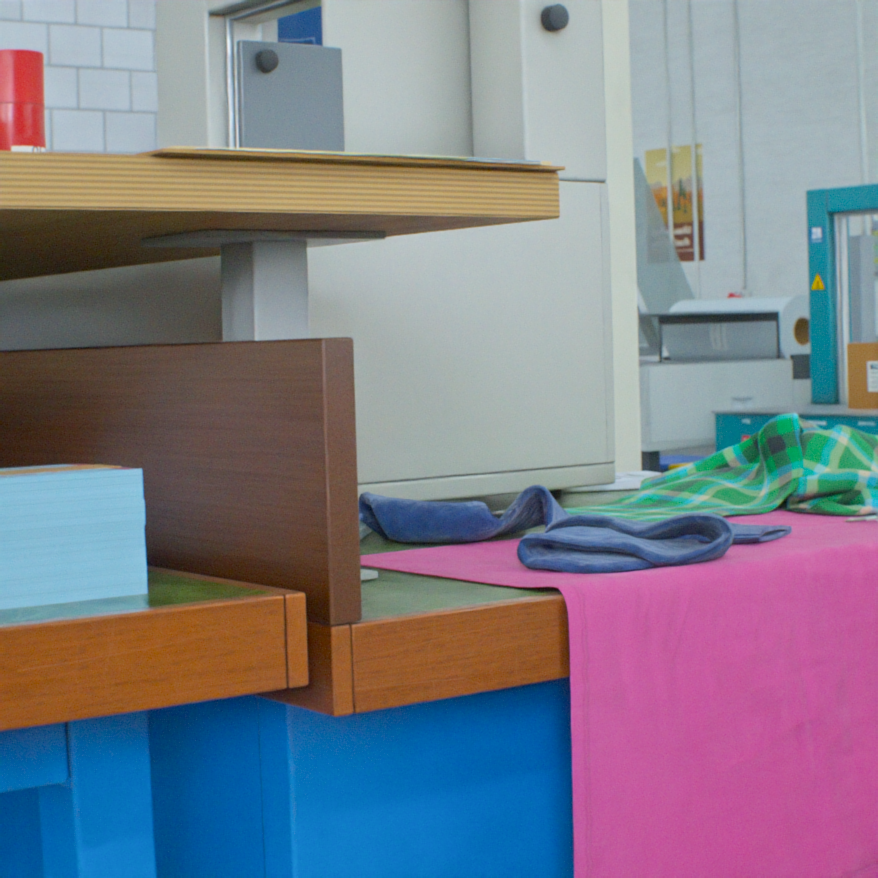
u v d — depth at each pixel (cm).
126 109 995.9
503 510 139.3
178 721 106.8
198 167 87.3
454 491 145.6
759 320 499.5
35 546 84.8
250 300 105.5
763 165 888.2
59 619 80.0
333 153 90.4
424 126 152.7
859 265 496.1
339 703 89.8
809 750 110.0
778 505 145.5
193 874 106.5
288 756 97.2
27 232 98.0
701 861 104.6
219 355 96.6
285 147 135.0
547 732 107.8
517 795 106.5
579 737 98.6
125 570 87.6
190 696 83.6
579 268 153.0
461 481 146.0
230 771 102.3
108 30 987.8
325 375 88.9
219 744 103.1
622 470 319.2
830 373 473.8
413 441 143.1
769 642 107.5
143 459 104.0
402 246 142.0
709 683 104.6
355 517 90.1
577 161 152.6
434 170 95.7
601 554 108.9
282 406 91.9
